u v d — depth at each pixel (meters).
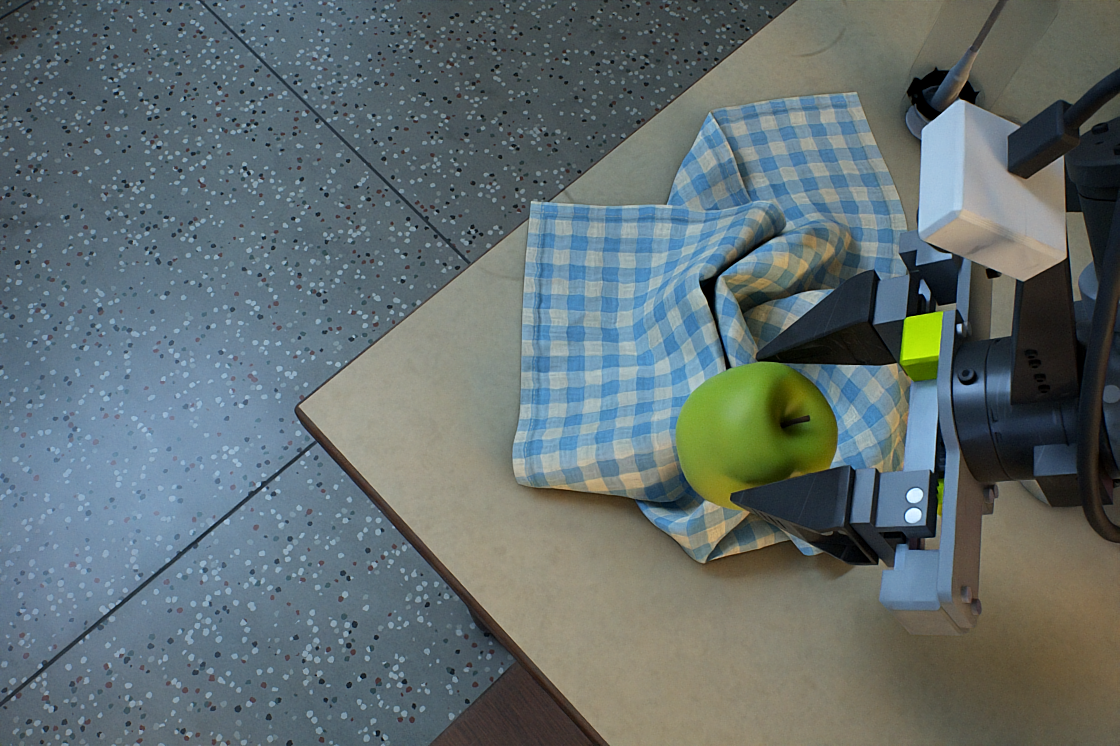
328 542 1.290
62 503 1.288
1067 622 0.547
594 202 0.630
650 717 0.515
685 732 0.513
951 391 0.358
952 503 0.348
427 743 1.206
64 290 1.400
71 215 1.445
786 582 0.546
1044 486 0.342
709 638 0.532
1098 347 0.233
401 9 1.624
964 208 0.239
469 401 0.574
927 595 0.343
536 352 0.587
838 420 0.568
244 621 1.246
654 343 0.577
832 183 0.645
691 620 0.535
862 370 0.558
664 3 1.663
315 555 1.283
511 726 0.803
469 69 1.587
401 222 1.475
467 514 0.549
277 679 1.223
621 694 0.518
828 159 0.652
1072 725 0.527
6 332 1.371
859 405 0.558
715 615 0.537
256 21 1.597
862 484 0.365
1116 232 0.224
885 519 0.356
